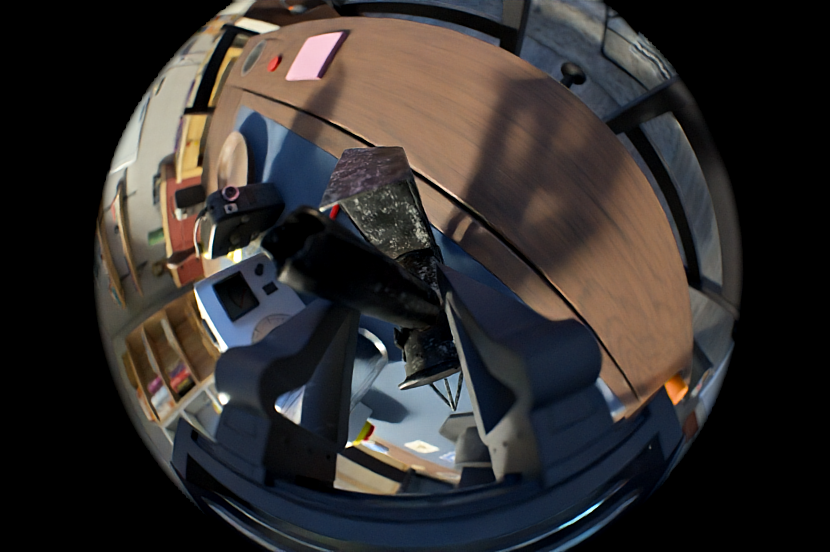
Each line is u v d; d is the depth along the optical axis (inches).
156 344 24.01
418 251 4.50
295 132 7.57
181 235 32.30
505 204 6.25
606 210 4.93
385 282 2.49
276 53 5.51
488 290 2.61
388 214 3.55
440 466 17.77
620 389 6.76
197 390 26.45
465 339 2.88
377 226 3.74
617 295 5.67
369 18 4.00
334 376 2.62
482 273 7.42
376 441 18.89
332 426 2.14
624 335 5.95
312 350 2.00
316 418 2.20
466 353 2.75
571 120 4.24
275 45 5.14
